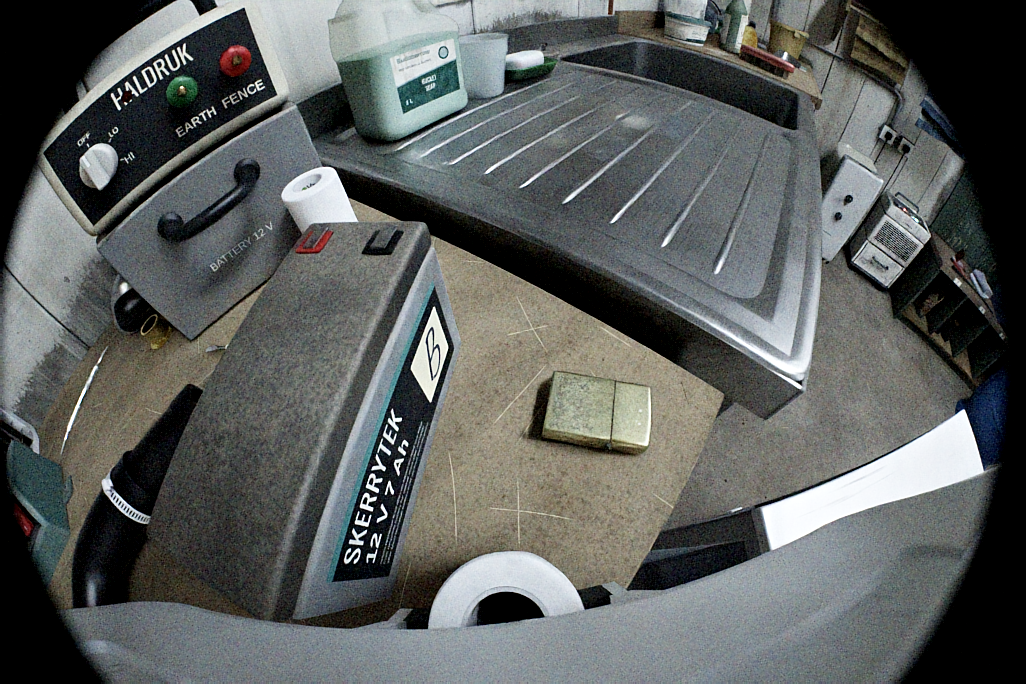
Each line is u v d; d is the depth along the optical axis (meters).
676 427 0.178
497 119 0.374
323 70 0.347
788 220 0.244
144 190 0.145
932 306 1.020
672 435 0.176
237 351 0.107
